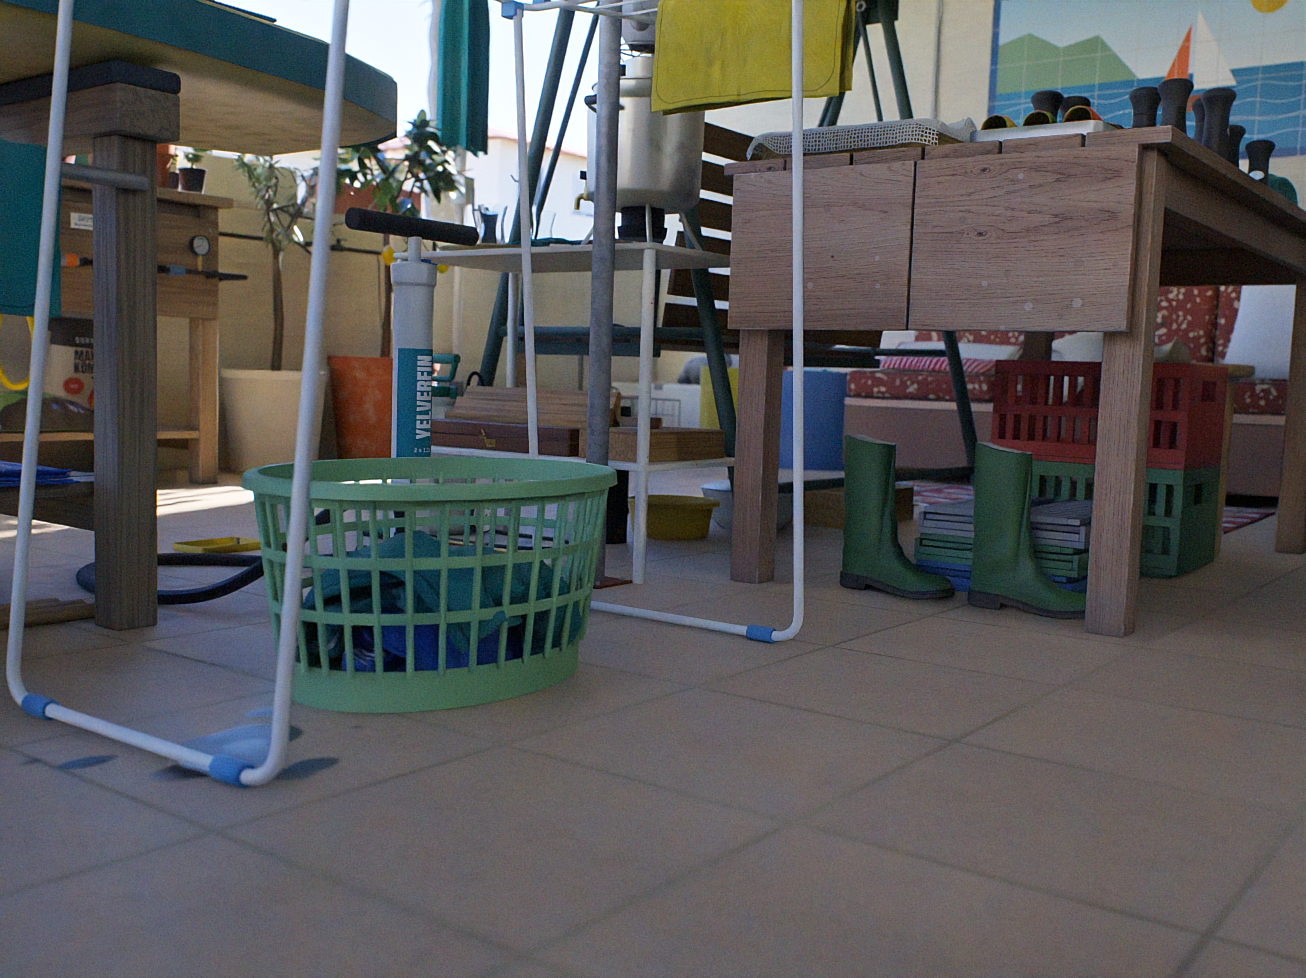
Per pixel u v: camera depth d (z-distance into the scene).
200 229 3.729
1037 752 1.309
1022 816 1.112
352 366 4.499
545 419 2.532
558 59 2.816
